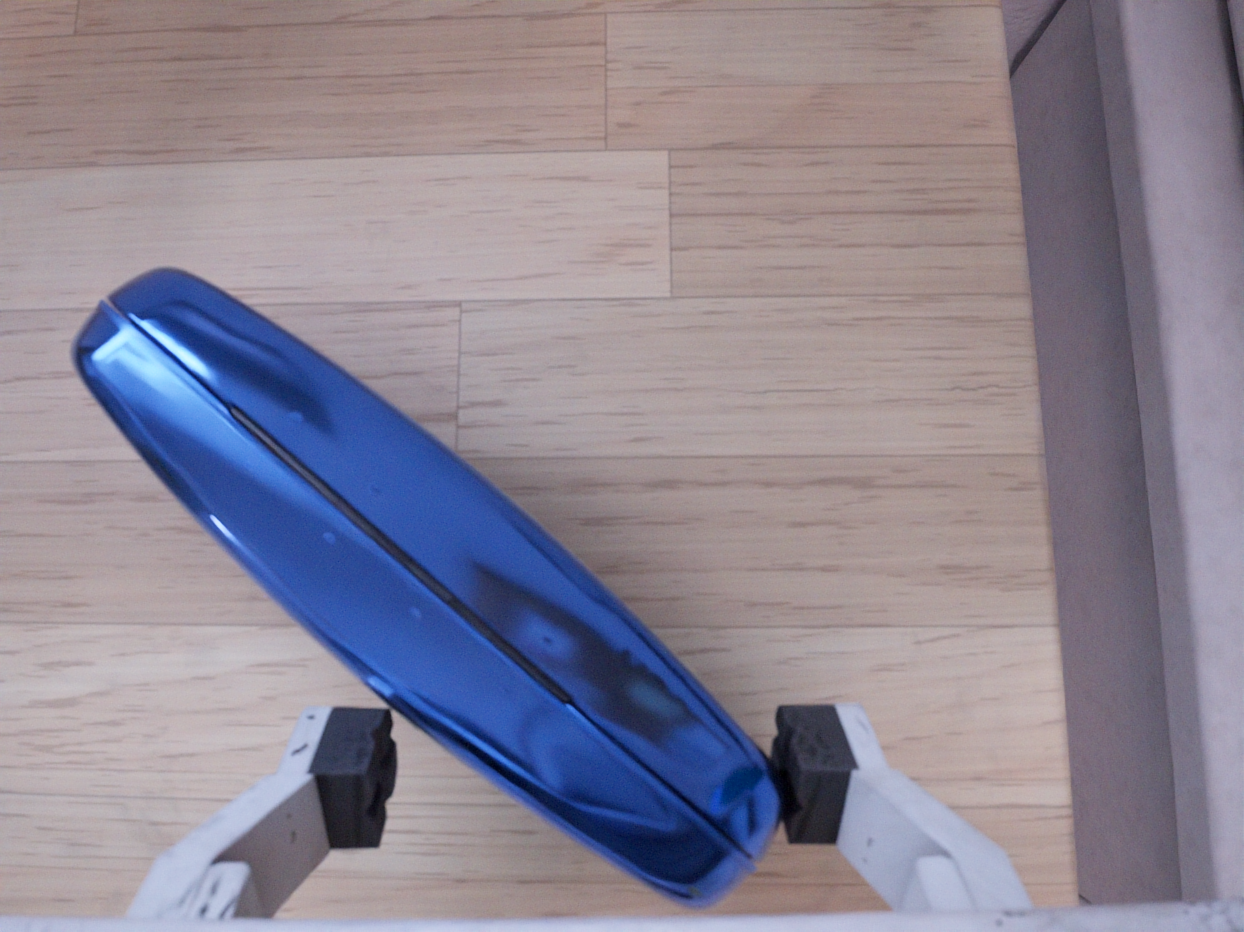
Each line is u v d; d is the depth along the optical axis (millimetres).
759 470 197
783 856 183
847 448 197
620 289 206
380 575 126
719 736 124
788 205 207
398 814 188
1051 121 353
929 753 185
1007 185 206
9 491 204
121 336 135
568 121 214
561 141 213
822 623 191
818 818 136
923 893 111
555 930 97
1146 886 287
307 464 130
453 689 123
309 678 193
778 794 128
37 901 188
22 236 215
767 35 215
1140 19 277
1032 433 196
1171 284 261
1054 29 348
